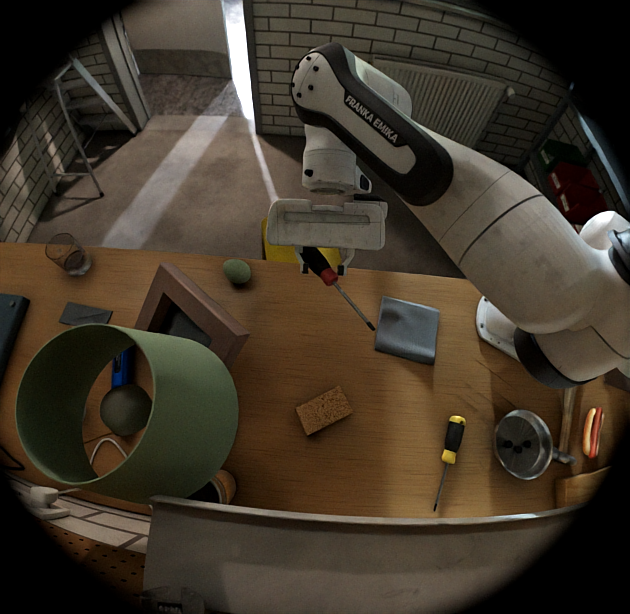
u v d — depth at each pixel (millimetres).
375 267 1843
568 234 237
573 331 275
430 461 623
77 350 337
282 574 249
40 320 716
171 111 2412
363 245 500
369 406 667
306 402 639
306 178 475
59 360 315
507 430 640
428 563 255
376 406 668
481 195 266
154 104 2455
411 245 1920
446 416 663
